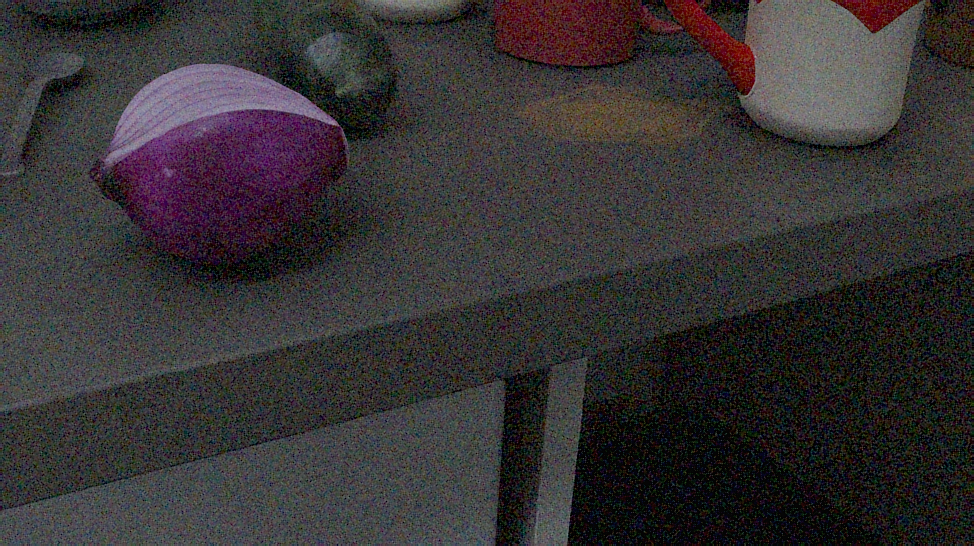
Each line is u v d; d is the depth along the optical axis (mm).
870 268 486
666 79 600
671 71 613
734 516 1118
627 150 509
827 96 508
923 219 491
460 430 455
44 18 635
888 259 490
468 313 385
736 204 465
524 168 484
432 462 455
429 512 466
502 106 549
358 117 492
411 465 450
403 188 460
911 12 497
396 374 381
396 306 377
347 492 439
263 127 357
